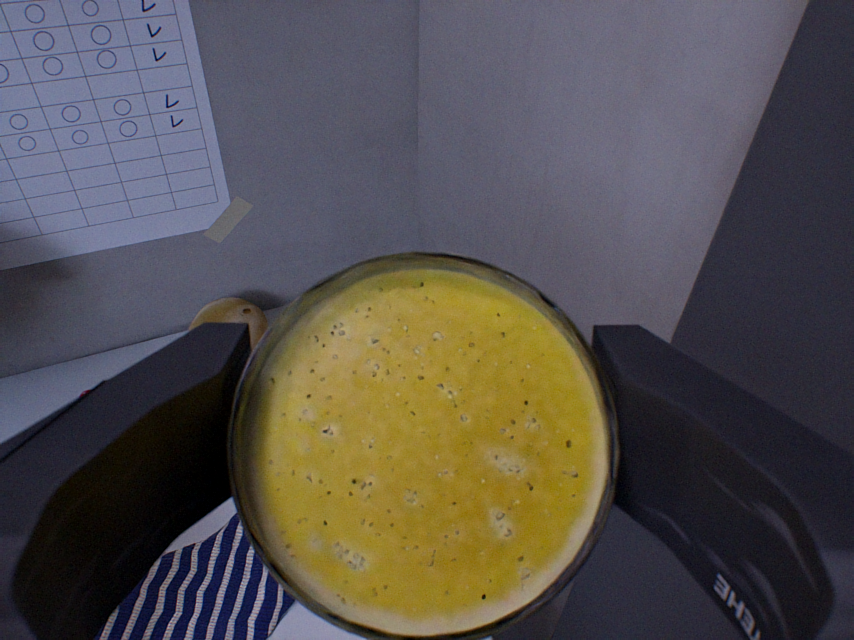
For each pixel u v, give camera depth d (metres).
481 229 0.423
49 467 0.084
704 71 0.215
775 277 0.154
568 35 0.280
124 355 0.502
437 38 0.410
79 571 0.085
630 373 0.106
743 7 0.195
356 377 0.119
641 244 0.270
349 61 0.432
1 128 0.378
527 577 0.107
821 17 0.127
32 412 0.462
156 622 0.349
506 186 0.373
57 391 0.476
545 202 0.336
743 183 0.156
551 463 0.113
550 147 0.318
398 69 0.448
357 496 0.112
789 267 0.150
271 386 0.119
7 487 0.080
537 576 0.107
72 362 0.497
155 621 0.349
